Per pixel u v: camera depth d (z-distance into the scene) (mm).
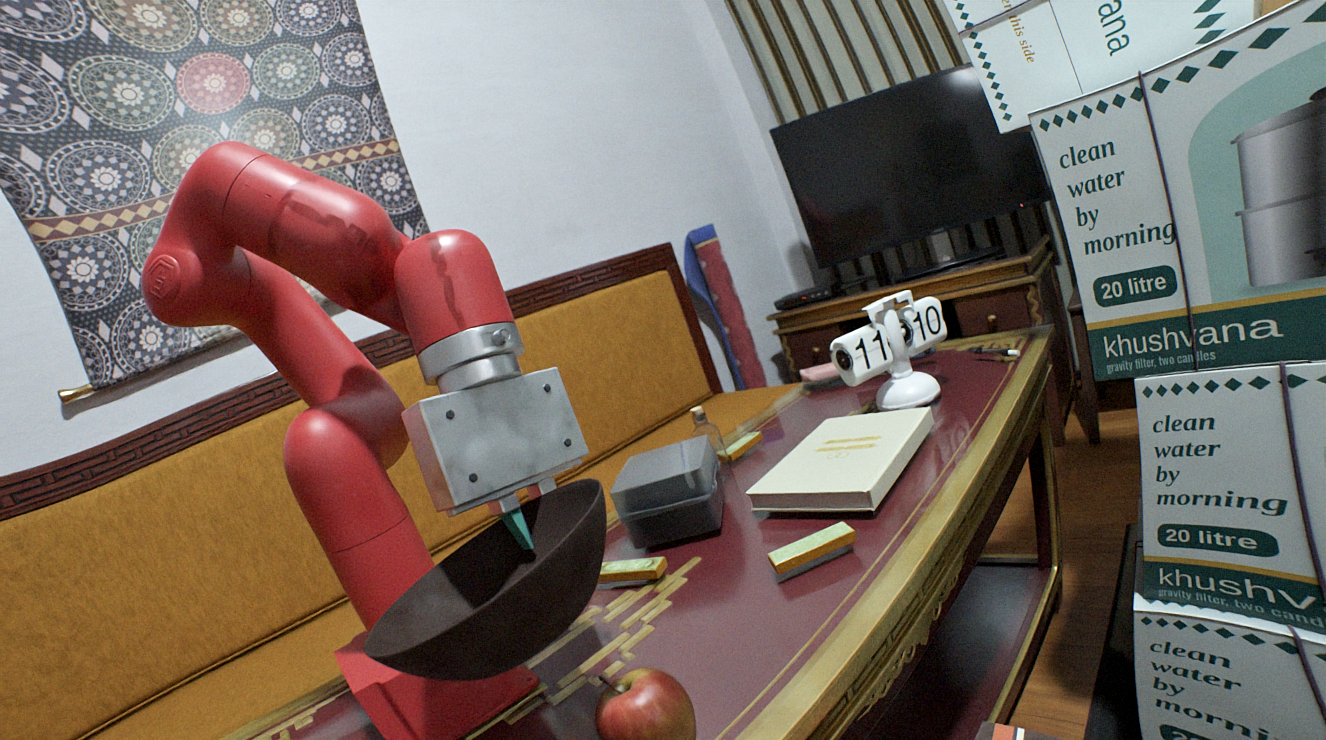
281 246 372
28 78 957
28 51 963
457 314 382
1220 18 450
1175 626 501
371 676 385
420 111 1599
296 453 384
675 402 1963
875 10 1962
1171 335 447
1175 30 470
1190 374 441
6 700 799
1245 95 357
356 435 413
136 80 1060
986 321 1635
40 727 816
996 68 643
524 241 1791
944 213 1768
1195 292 418
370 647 298
